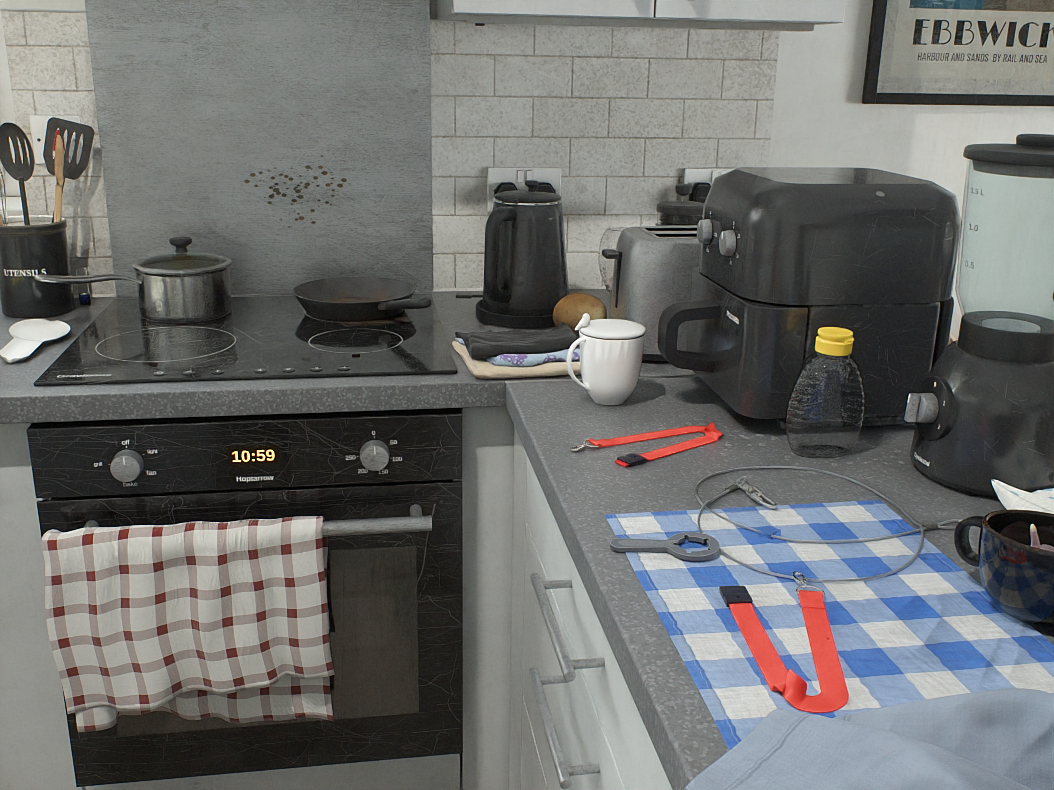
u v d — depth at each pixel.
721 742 0.716
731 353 1.315
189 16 1.834
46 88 1.837
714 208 1.362
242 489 1.508
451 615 1.599
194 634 1.466
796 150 2.103
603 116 2.009
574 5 1.629
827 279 1.237
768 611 0.885
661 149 2.048
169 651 1.463
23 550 1.501
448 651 1.618
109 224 1.920
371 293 1.951
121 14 1.815
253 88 1.888
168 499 1.468
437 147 1.977
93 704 1.485
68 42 1.820
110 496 1.476
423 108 1.946
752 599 0.904
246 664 1.489
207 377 1.472
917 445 1.182
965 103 2.110
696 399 1.436
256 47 1.867
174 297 1.745
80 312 1.842
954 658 0.820
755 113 2.056
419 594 1.579
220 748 1.606
